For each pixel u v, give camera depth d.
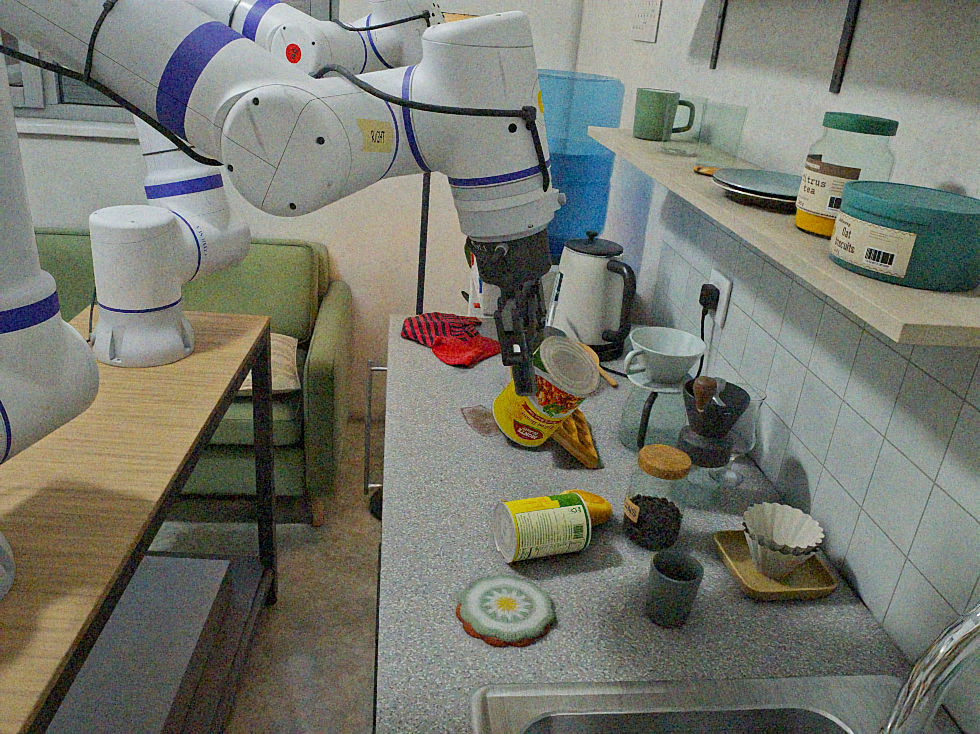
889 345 0.935
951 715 0.803
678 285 1.637
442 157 0.732
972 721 0.773
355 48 1.305
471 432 1.280
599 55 2.384
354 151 0.616
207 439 1.399
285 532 2.458
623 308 1.516
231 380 1.535
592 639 0.869
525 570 0.969
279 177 0.599
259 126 0.587
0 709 0.791
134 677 1.568
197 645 1.675
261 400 1.899
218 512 2.521
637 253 1.951
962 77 0.837
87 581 0.978
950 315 0.631
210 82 0.596
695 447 1.091
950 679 0.456
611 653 0.852
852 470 1.001
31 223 0.949
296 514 2.549
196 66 0.596
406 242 2.897
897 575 0.902
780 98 1.245
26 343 0.942
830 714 0.793
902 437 0.905
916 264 0.688
